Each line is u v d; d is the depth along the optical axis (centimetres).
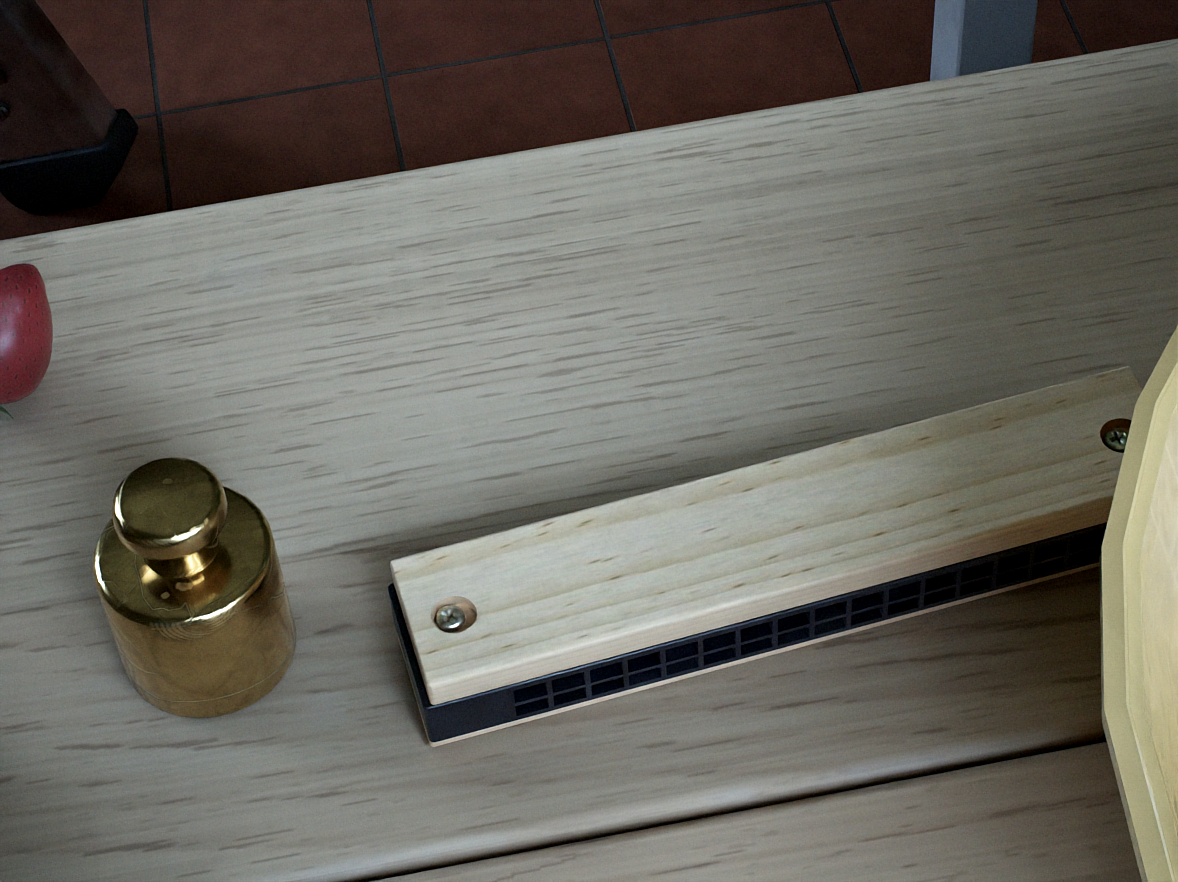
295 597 45.5
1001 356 48.0
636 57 170.2
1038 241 49.8
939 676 43.7
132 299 50.2
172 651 42.4
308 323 49.6
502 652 41.8
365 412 48.1
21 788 43.4
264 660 43.6
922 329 48.5
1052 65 52.8
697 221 50.6
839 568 42.4
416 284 50.0
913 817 42.0
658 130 52.3
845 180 51.1
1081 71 52.6
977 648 44.0
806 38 170.3
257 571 42.3
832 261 49.8
